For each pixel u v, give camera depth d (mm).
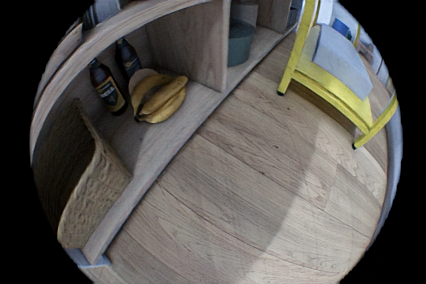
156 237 349
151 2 117
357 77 348
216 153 461
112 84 296
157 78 356
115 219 259
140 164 318
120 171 253
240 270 308
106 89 286
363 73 335
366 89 342
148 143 341
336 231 330
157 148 335
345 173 421
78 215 164
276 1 458
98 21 105
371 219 307
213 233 362
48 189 196
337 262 262
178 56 370
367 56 1130
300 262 301
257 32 603
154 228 361
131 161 321
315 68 444
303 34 304
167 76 379
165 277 290
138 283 262
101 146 186
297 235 346
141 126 361
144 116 374
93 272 226
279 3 460
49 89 55
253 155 458
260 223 371
